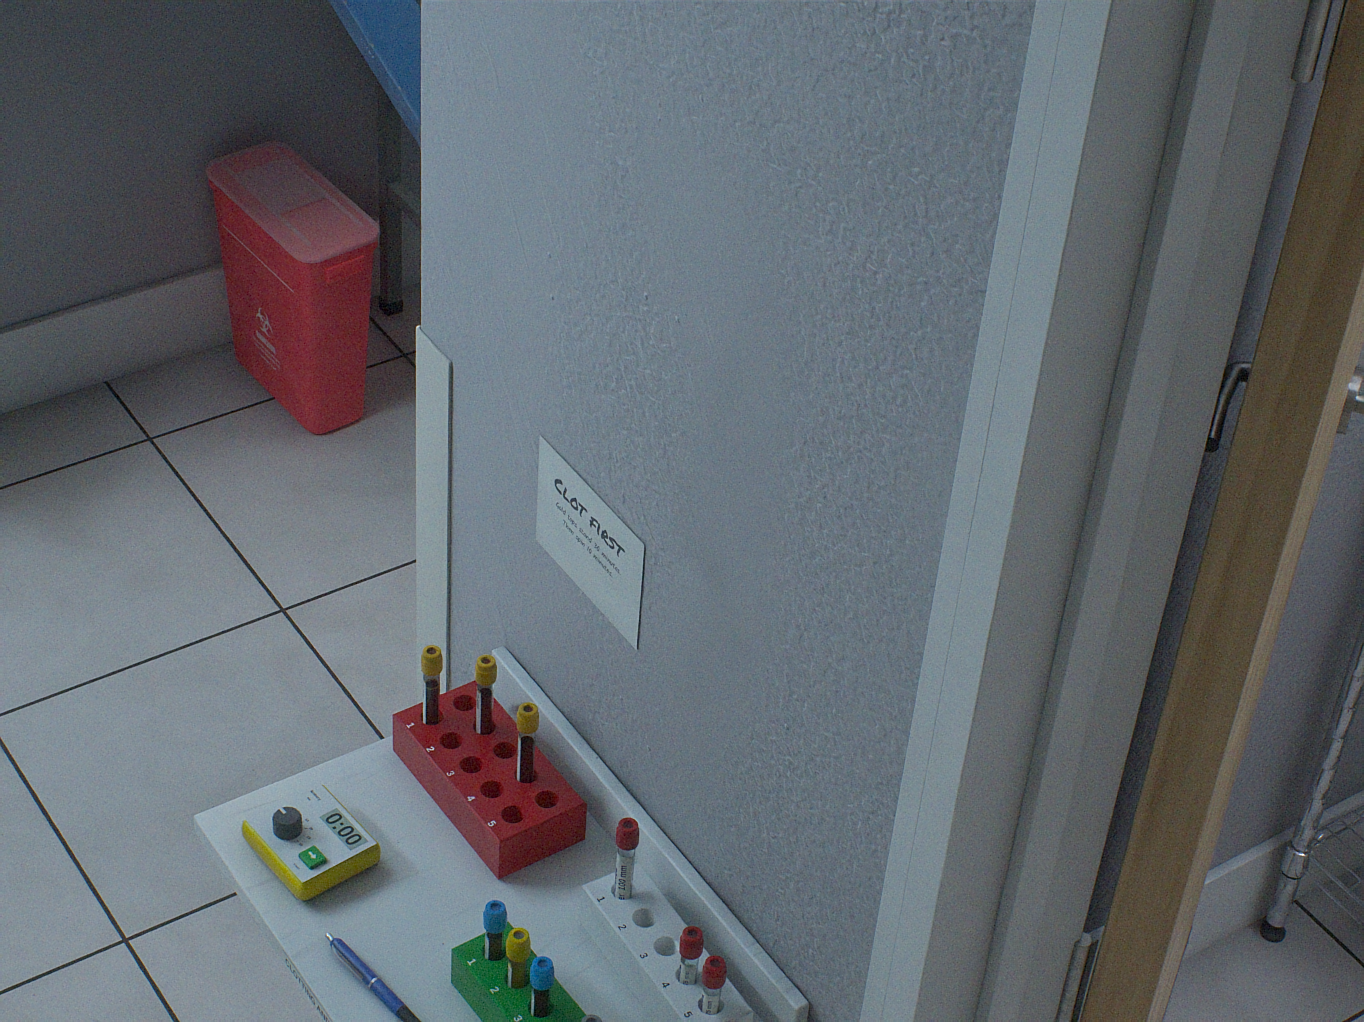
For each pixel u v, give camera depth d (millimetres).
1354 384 2339
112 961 3048
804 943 1774
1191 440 1435
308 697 3406
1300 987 3130
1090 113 1217
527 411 1877
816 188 1458
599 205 1683
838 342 1490
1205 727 1572
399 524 3684
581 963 1869
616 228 1673
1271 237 2370
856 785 1640
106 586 3545
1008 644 1450
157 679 3413
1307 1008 3106
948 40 1311
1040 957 1701
